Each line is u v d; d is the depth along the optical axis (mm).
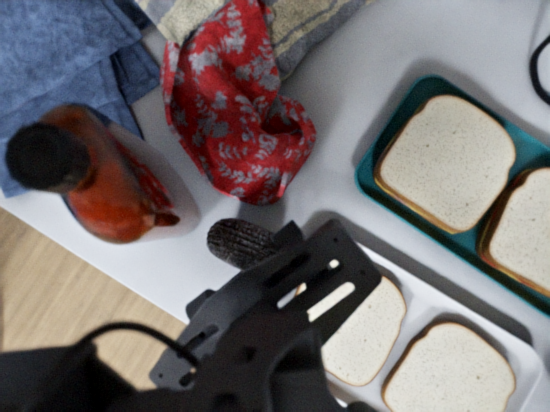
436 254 391
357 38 399
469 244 388
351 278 231
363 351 373
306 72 398
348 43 399
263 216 393
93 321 544
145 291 390
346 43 399
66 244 392
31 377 129
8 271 546
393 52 398
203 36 352
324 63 398
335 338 373
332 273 246
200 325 241
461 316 383
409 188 363
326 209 393
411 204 368
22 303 544
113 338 543
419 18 399
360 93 397
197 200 393
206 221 393
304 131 384
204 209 393
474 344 373
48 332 543
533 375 377
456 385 372
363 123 396
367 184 387
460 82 397
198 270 391
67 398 138
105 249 392
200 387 143
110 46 370
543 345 388
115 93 374
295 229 268
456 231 365
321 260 229
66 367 127
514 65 398
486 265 385
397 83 397
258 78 367
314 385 169
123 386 153
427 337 374
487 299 390
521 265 361
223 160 384
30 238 547
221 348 167
